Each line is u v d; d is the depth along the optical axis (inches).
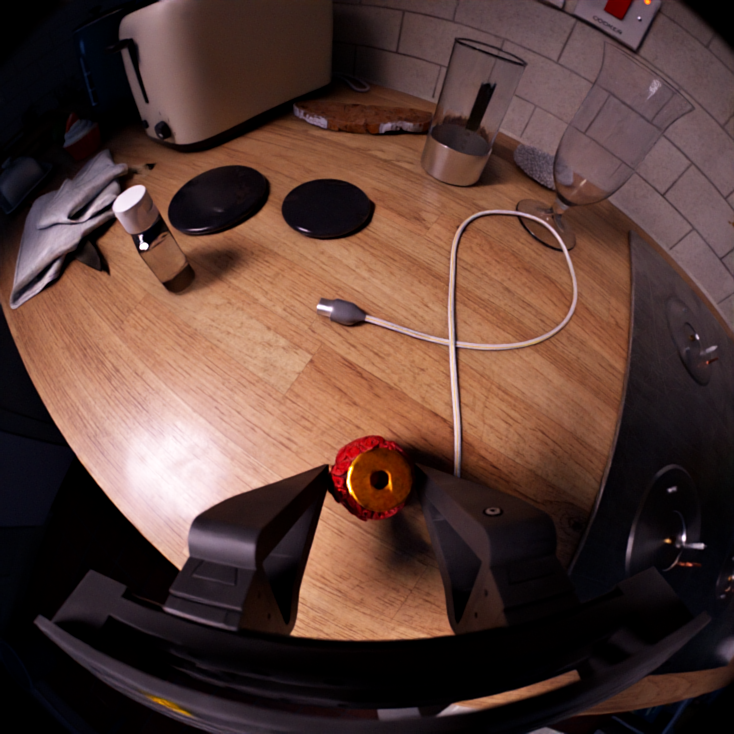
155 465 6.09
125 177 9.56
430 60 11.59
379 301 8.29
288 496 3.50
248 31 6.63
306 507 3.95
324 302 7.55
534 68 9.24
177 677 24.21
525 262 9.57
